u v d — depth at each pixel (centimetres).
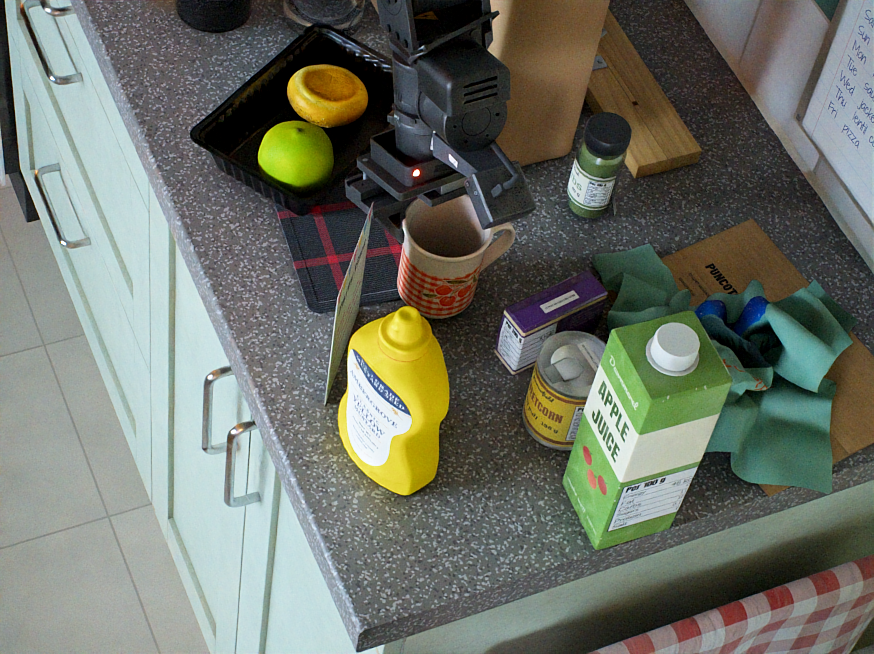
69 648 237.2
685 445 140.0
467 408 156.4
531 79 163.9
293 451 151.6
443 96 141.3
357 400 146.1
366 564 146.1
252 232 165.0
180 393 201.7
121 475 253.7
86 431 257.2
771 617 160.3
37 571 243.3
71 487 251.6
